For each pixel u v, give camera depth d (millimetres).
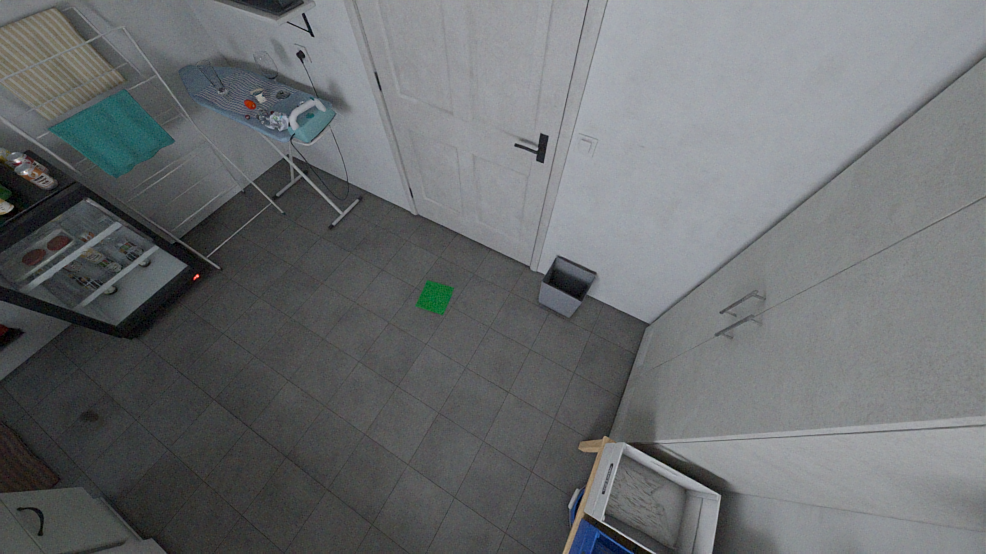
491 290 2213
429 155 1895
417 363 1963
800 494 889
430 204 2324
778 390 738
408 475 1674
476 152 1674
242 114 1756
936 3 650
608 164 1335
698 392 1067
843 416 565
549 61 1134
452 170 1897
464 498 1626
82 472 1666
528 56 1161
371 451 1727
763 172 1063
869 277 647
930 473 532
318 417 1809
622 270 1818
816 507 897
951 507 577
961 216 530
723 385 952
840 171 954
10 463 1677
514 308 2148
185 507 1597
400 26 1325
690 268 1551
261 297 2177
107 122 1547
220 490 1634
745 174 1096
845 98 828
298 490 1637
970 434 425
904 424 476
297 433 1768
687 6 845
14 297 1458
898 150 728
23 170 1380
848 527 800
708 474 1184
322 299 2172
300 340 2030
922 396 466
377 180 2437
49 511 1298
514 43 1150
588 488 1266
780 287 912
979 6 627
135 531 1547
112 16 1679
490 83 1323
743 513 1122
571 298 1863
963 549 601
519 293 2203
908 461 537
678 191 1271
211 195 2483
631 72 1031
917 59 718
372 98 1747
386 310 2135
